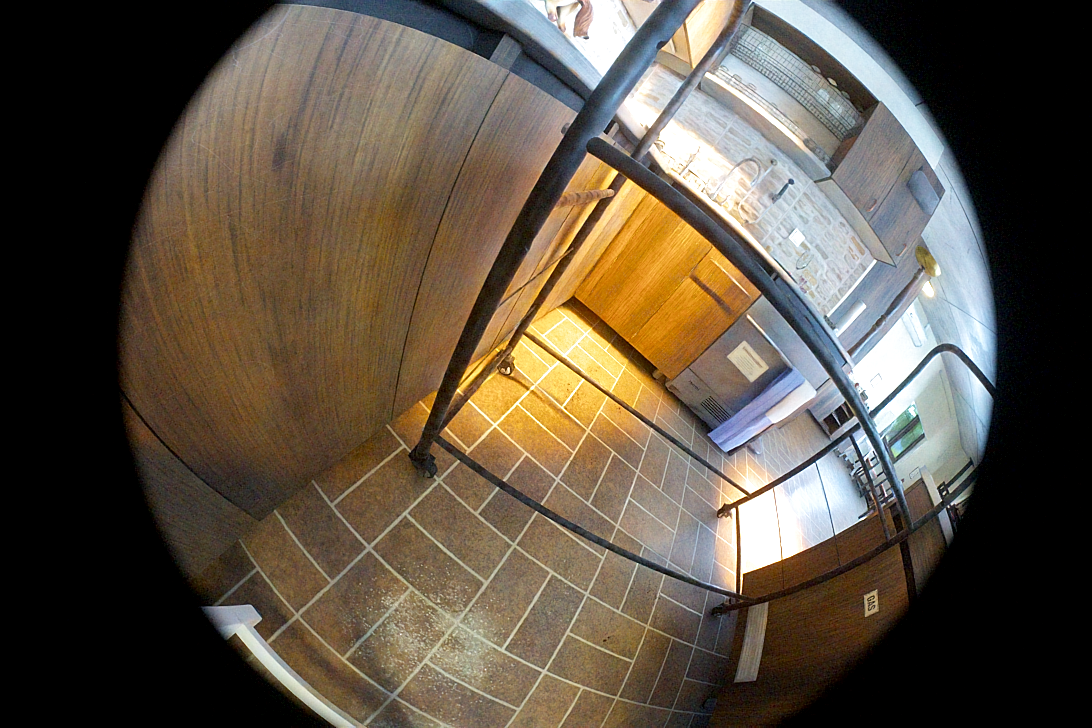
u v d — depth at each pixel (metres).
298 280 0.210
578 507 0.864
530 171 0.416
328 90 0.113
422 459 0.641
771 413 1.230
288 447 0.328
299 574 0.351
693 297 1.293
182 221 0.071
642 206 1.232
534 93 0.279
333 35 0.080
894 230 0.806
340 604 0.362
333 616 0.332
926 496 0.300
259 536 0.341
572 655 0.504
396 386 0.563
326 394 0.358
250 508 0.279
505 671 0.416
